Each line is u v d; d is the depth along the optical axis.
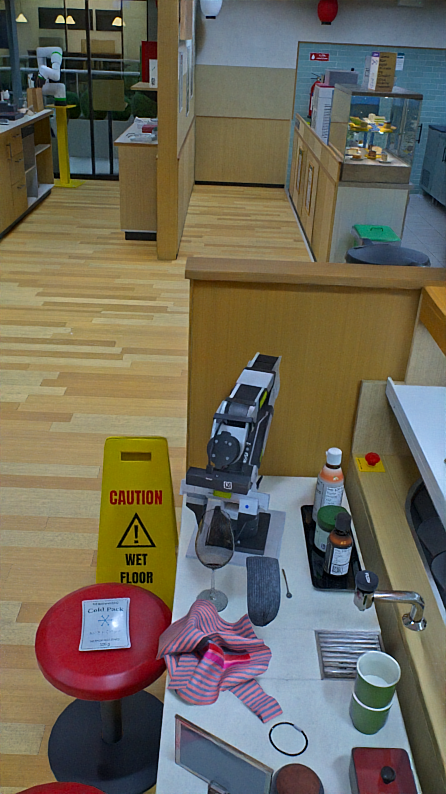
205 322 1.678
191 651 1.280
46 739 1.919
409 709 1.224
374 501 1.632
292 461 1.872
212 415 1.805
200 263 1.648
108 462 2.222
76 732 1.926
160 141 5.507
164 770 1.113
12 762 1.854
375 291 1.635
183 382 3.914
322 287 1.632
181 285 5.400
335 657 1.386
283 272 1.611
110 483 2.239
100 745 1.885
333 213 5.196
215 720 1.199
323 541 1.579
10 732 1.933
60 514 2.813
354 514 1.757
